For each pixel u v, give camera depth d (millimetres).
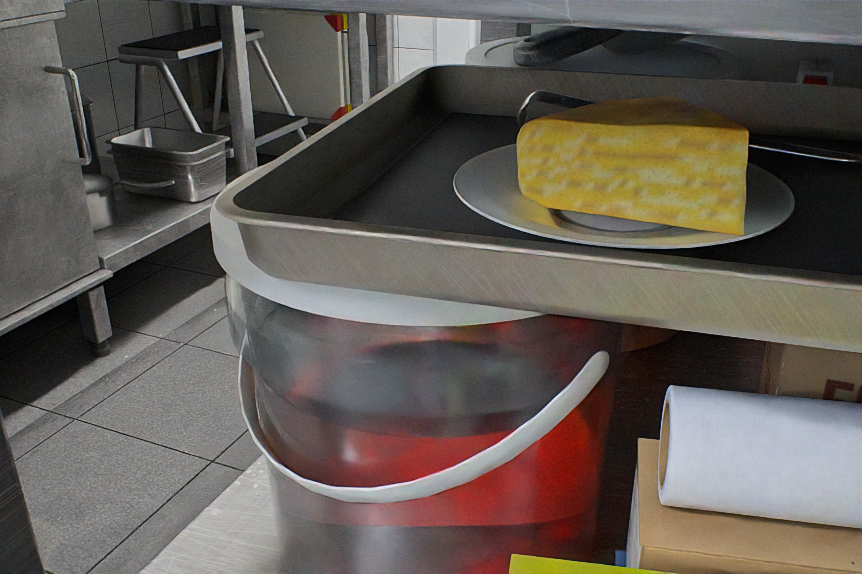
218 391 1604
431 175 441
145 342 1774
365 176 448
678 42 745
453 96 572
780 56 801
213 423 1509
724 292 281
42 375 1657
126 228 1809
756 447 304
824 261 341
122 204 1944
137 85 2241
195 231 2335
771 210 345
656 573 301
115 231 1794
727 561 309
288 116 2501
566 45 646
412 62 2619
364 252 313
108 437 1471
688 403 316
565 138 355
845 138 511
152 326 1838
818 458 300
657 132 327
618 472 563
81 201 1597
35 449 1440
